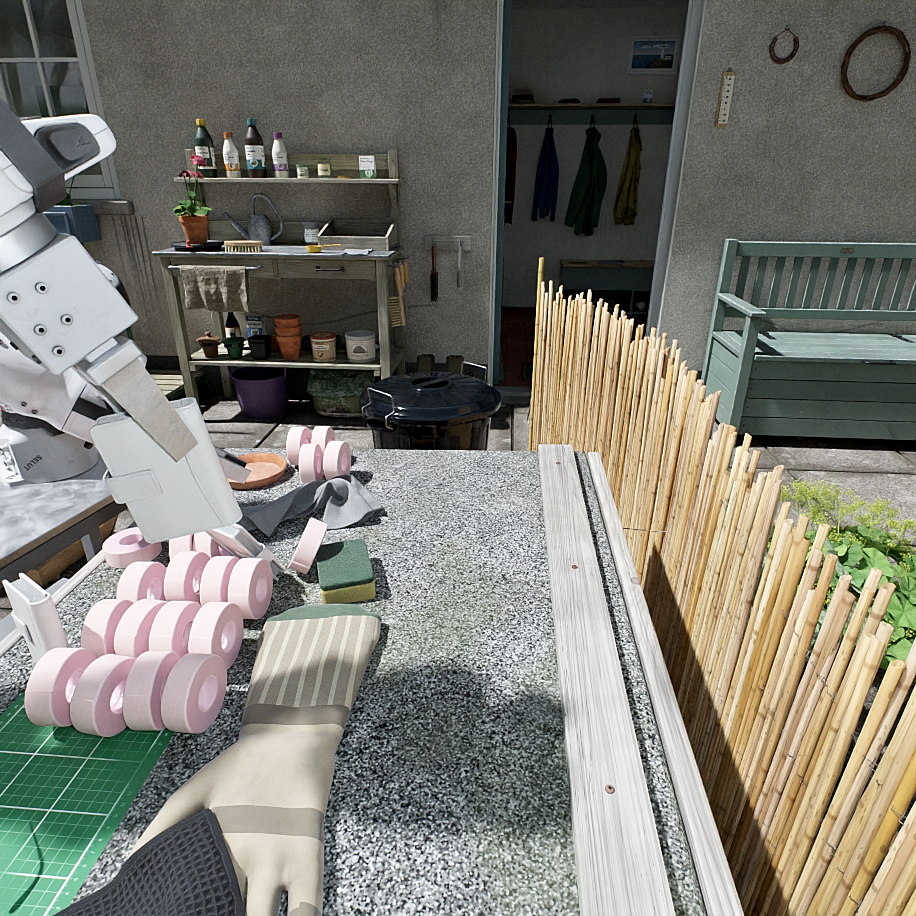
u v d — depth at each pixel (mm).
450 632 694
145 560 833
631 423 1354
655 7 5071
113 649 635
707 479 906
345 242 2920
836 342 2991
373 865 459
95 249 3358
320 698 583
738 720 716
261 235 3106
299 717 566
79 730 549
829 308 3181
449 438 1956
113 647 635
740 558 758
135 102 3044
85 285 369
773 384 2831
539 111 5425
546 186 5536
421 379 2132
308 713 569
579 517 886
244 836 453
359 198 3143
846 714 488
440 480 1045
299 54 2903
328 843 475
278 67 2932
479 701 601
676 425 1098
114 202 3205
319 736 539
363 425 3193
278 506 912
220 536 736
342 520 925
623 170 5454
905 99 2787
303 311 3407
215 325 3413
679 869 451
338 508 945
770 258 3105
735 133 2894
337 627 673
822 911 511
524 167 5636
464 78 2890
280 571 811
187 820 461
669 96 5320
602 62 5257
